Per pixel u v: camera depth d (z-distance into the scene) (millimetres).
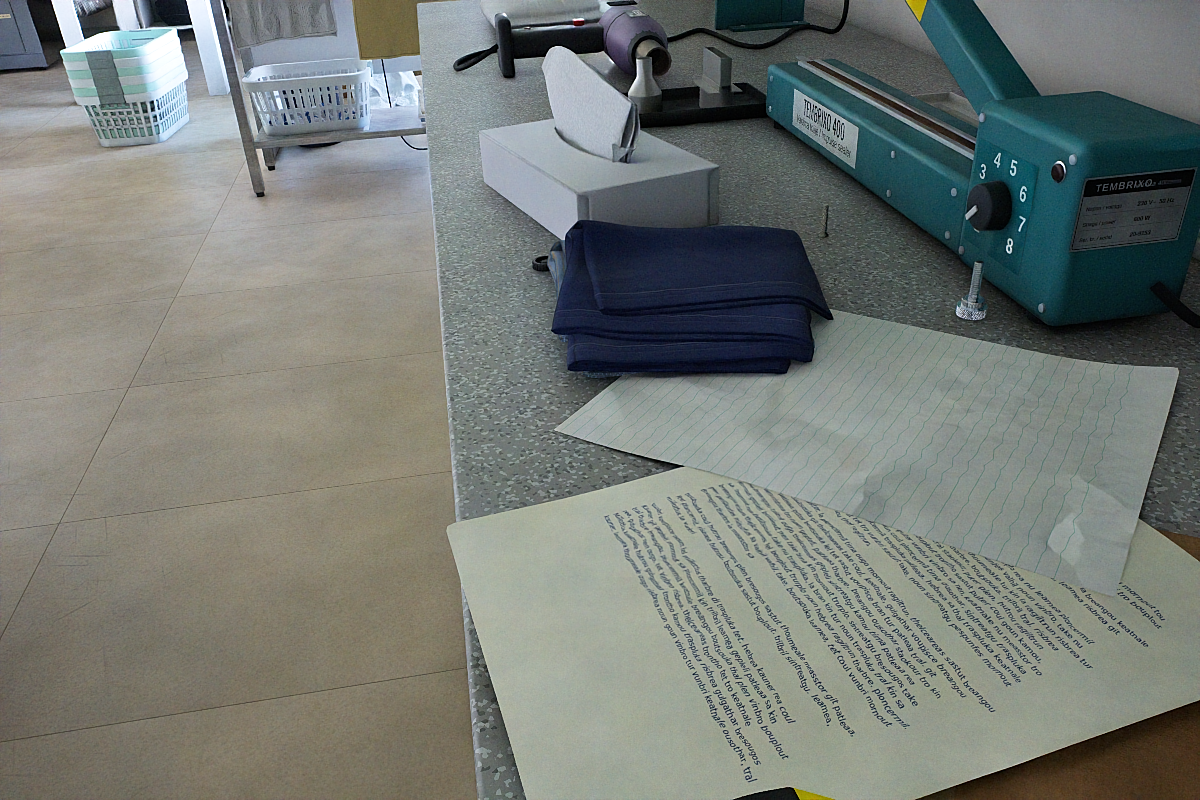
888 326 616
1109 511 437
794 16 1584
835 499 451
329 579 1825
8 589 1842
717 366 566
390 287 3032
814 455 486
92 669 1649
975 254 658
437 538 1919
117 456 2238
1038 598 387
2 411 2449
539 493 476
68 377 2596
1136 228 560
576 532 445
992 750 323
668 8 1796
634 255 668
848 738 334
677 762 329
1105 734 331
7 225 3729
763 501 453
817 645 371
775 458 484
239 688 1596
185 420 2368
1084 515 434
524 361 598
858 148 834
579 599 403
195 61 6590
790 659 366
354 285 3059
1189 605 381
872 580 400
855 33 1496
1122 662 356
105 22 7646
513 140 858
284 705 1560
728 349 573
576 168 774
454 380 581
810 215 801
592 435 519
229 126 4948
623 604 398
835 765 324
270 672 1624
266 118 3817
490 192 892
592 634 384
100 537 1972
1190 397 526
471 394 565
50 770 1468
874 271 694
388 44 3599
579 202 728
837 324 622
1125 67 978
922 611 383
